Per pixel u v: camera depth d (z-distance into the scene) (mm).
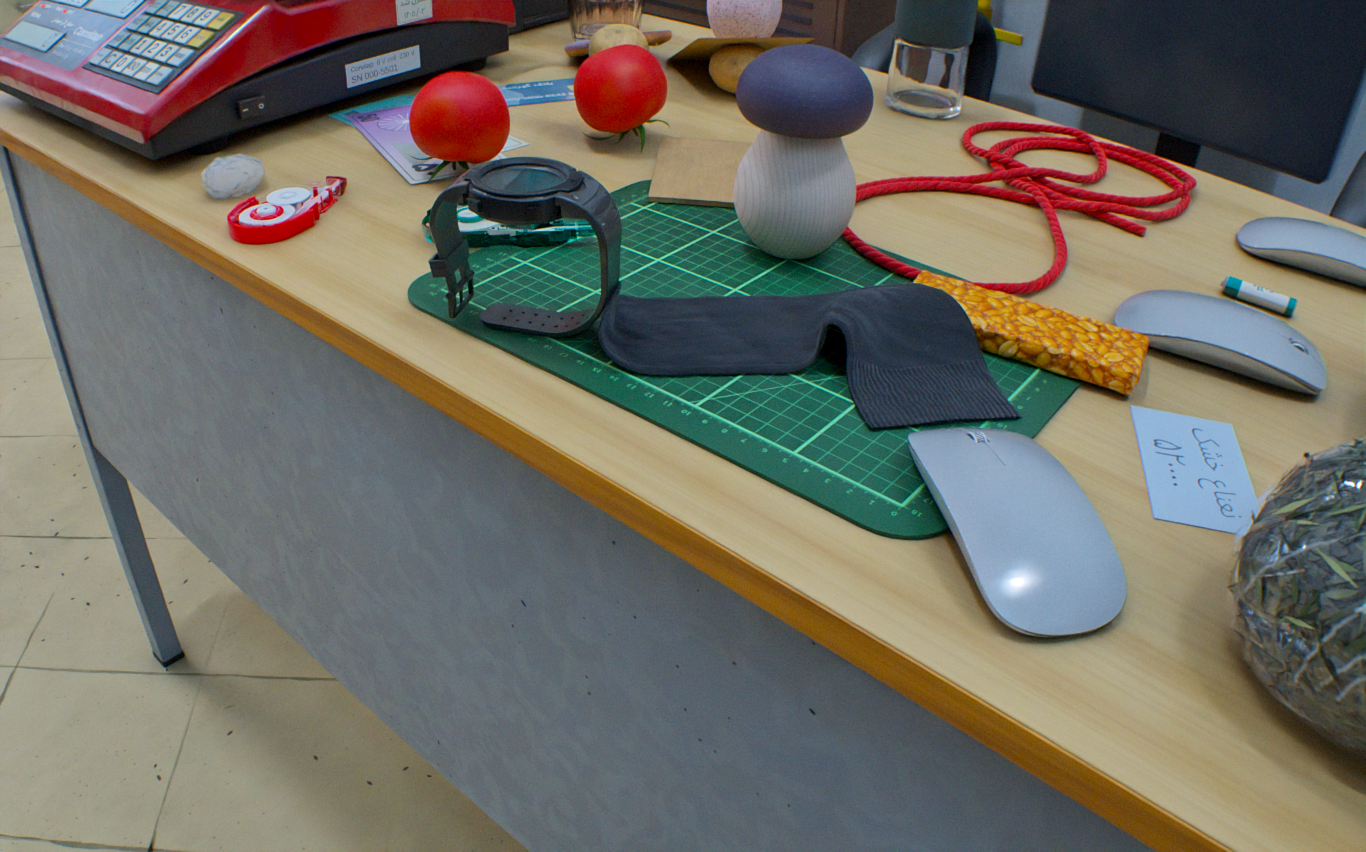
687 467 426
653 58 682
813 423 444
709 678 474
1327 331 509
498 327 510
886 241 590
